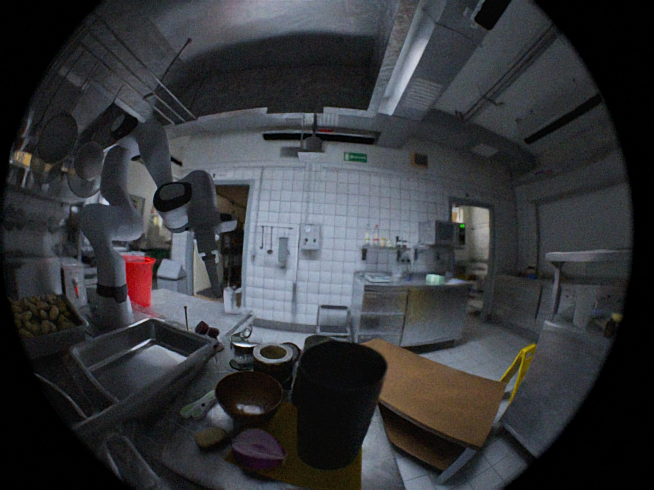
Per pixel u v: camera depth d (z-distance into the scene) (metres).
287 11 0.509
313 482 0.098
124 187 0.406
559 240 1.361
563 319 0.336
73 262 0.691
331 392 0.136
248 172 2.599
